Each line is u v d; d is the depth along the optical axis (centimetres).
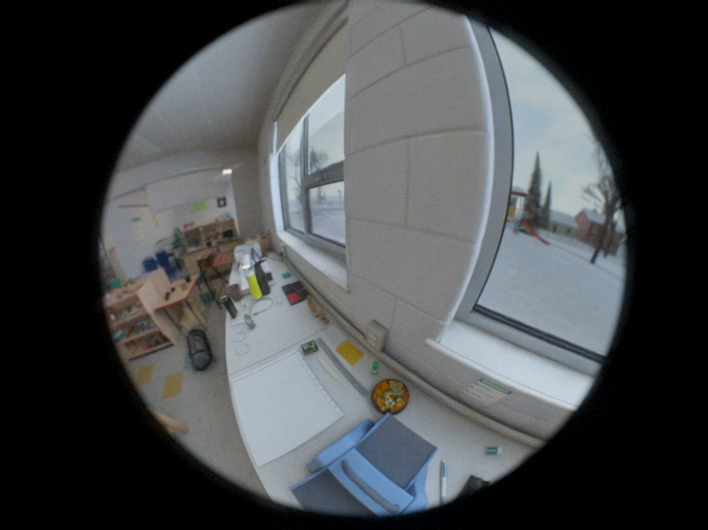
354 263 47.5
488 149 13.6
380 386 34.0
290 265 116.1
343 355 49.0
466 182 17.9
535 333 19.3
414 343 36.6
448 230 22.9
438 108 15.4
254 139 173.8
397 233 31.7
